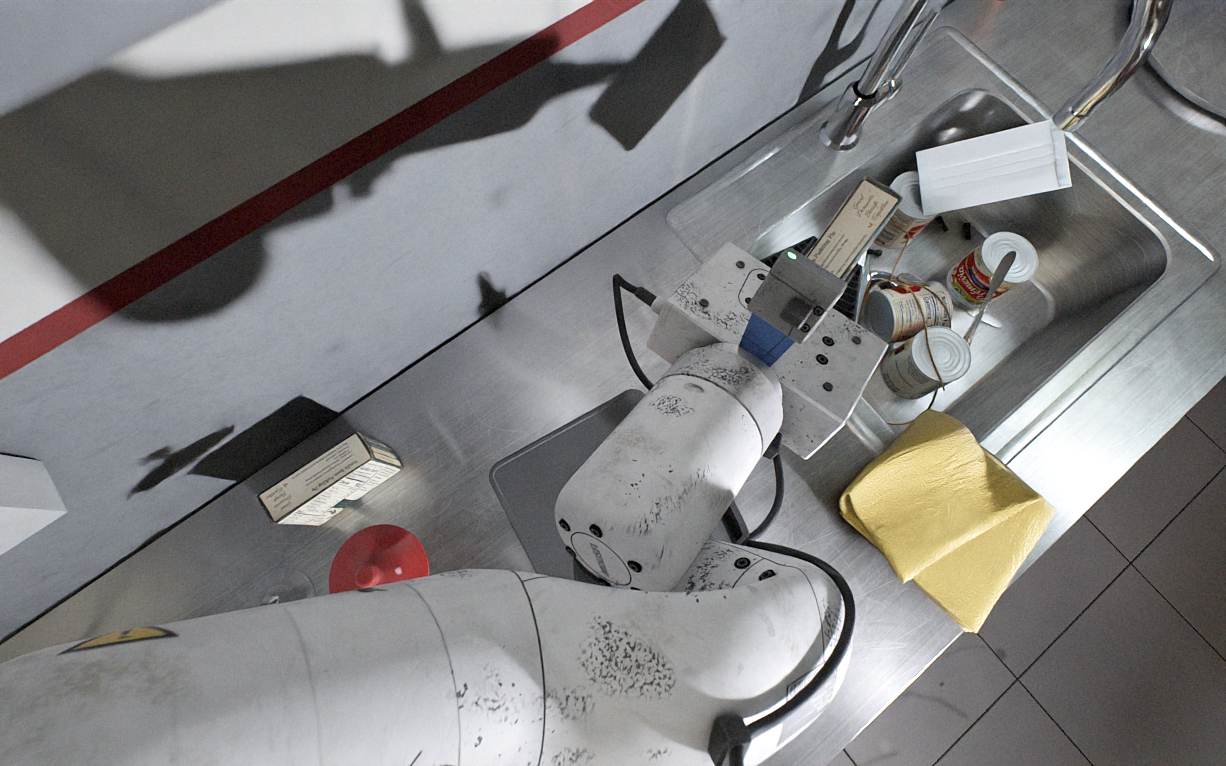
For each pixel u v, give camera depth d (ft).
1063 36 2.718
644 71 1.689
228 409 1.707
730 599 0.755
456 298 2.038
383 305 1.789
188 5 0.285
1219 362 2.267
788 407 1.151
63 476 1.487
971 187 2.659
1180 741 4.535
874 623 1.974
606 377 2.205
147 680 0.476
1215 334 2.300
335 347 1.804
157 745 0.446
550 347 2.236
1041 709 4.581
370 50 1.097
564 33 1.374
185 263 1.211
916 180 2.801
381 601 0.647
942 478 2.033
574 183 1.931
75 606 1.945
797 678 0.788
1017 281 2.652
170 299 1.260
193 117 0.989
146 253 1.136
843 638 0.854
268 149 1.125
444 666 0.609
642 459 0.906
